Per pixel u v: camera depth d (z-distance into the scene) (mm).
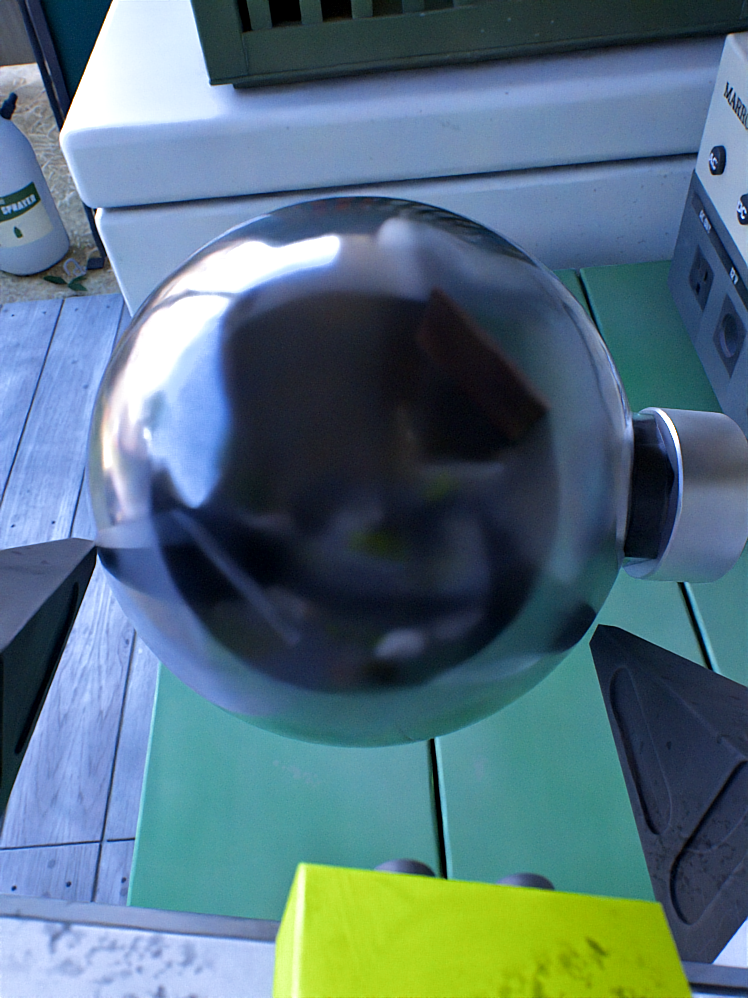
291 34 554
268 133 574
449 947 56
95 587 1358
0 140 1722
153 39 658
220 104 580
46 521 1455
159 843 365
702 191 501
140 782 1145
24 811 1131
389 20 553
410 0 546
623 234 651
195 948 62
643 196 626
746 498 148
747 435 466
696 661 401
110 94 602
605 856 348
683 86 564
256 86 592
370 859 354
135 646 1284
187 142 576
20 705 106
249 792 376
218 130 572
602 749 377
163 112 578
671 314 563
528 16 558
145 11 696
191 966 61
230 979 61
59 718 1215
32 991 57
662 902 119
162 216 620
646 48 586
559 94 565
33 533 1440
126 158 583
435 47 568
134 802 1128
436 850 355
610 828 355
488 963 56
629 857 347
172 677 416
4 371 1720
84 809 1127
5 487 1518
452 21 556
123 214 621
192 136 573
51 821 1120
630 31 572
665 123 582
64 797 1139
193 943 63
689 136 591
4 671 95
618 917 61
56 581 118
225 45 555
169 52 641
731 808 109
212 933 80
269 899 347
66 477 1518
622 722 141
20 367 1725
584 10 558
